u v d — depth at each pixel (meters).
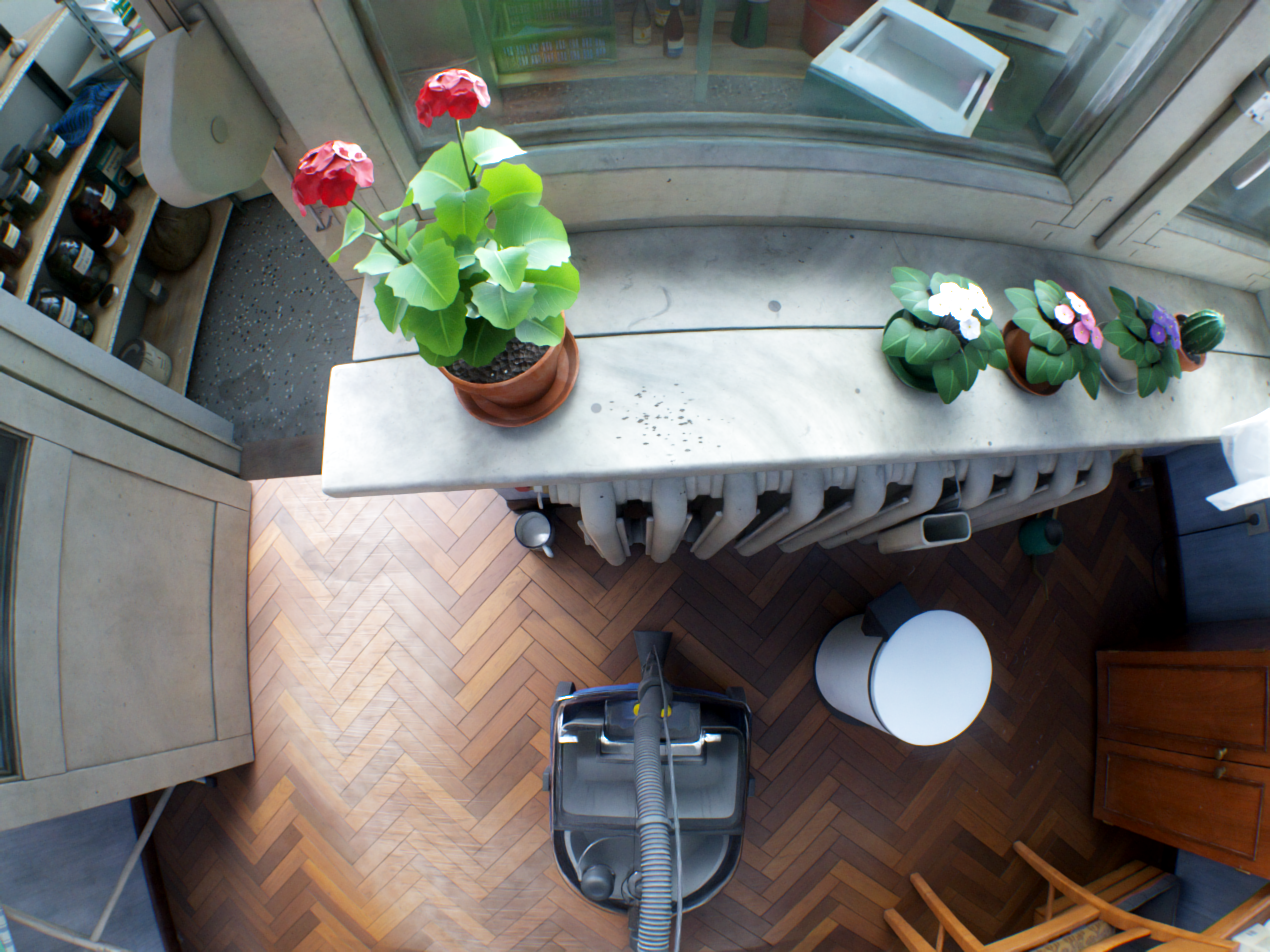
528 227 0.383
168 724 0.995
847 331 0.614
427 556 1.455
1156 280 0.646
